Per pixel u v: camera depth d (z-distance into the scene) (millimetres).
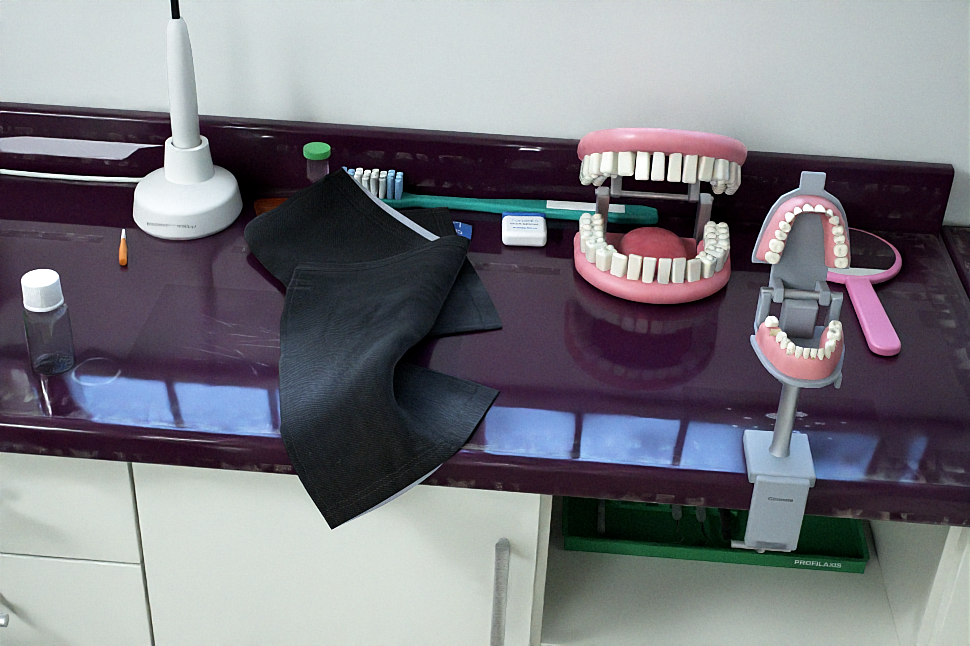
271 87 1408
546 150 1384
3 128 1418
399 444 1051
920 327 1243
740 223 1401
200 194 1336
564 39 1356
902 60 1341
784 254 1025
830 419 1117
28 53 1409
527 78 1381
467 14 1350
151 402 1103
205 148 1349
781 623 1250
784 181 1382
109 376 1131
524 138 1390
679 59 1358
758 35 1339
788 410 1032
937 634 1155
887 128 1380
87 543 1171
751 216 1406
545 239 1337
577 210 1388
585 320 1232
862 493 1047
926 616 1165
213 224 1335
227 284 1262
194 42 1388
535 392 1134
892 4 1312
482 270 1301
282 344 1174
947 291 1299
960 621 1142
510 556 1142
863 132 1384
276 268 1267
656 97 1382
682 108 1386
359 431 1057
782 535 1059
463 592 1168
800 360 969
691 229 1386
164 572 1182
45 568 1191
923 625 1171
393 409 1058
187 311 1220
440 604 1177
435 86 1394
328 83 1401
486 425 1093
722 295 1278
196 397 1111
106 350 1163
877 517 1058
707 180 1228
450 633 1195
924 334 1233
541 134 1413
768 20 1330
